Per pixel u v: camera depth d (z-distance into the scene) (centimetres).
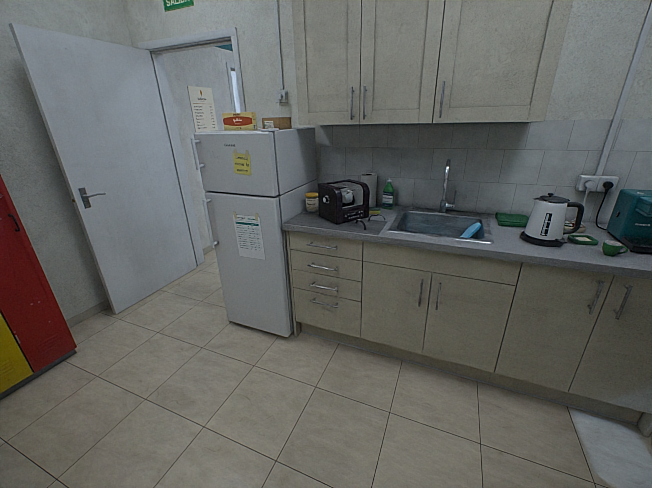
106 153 227.2
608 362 141.5
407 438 149.5
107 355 207.8
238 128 188.4
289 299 208.5
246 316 223.1
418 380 181.9
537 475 132.9
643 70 142.2
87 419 163.3
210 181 188.7
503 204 185.8
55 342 194.4
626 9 137.3
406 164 199.8
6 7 182.4
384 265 169.5
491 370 167.1
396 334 183.6
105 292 258.8
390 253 165.3
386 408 165.1
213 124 346.6
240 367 194.8
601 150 158.2
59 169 217.4
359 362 196.3
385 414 161.8
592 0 140.5
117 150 234.3
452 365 183.5
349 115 171.2
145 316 248.3
